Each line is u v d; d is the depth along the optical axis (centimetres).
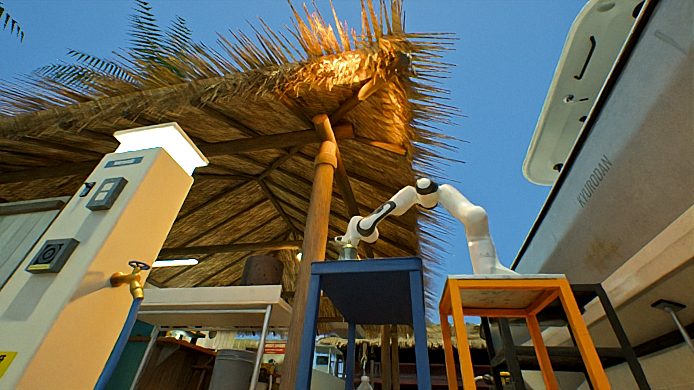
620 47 321.4
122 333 76.3
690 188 146.4
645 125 165.7
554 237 283.5
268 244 509.5
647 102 162.3
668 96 149.9
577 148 225.6
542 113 390.2
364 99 264.5
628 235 190.9
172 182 112.9
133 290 83.4
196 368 323.2
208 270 761.7
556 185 261.1
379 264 130.6
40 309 75.2
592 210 222.0
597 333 267.1
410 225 396.6
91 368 79.7
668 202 159.3
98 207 93.1
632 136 175.6
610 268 212.8
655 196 166.6
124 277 87.1
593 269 232.1
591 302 242.3
